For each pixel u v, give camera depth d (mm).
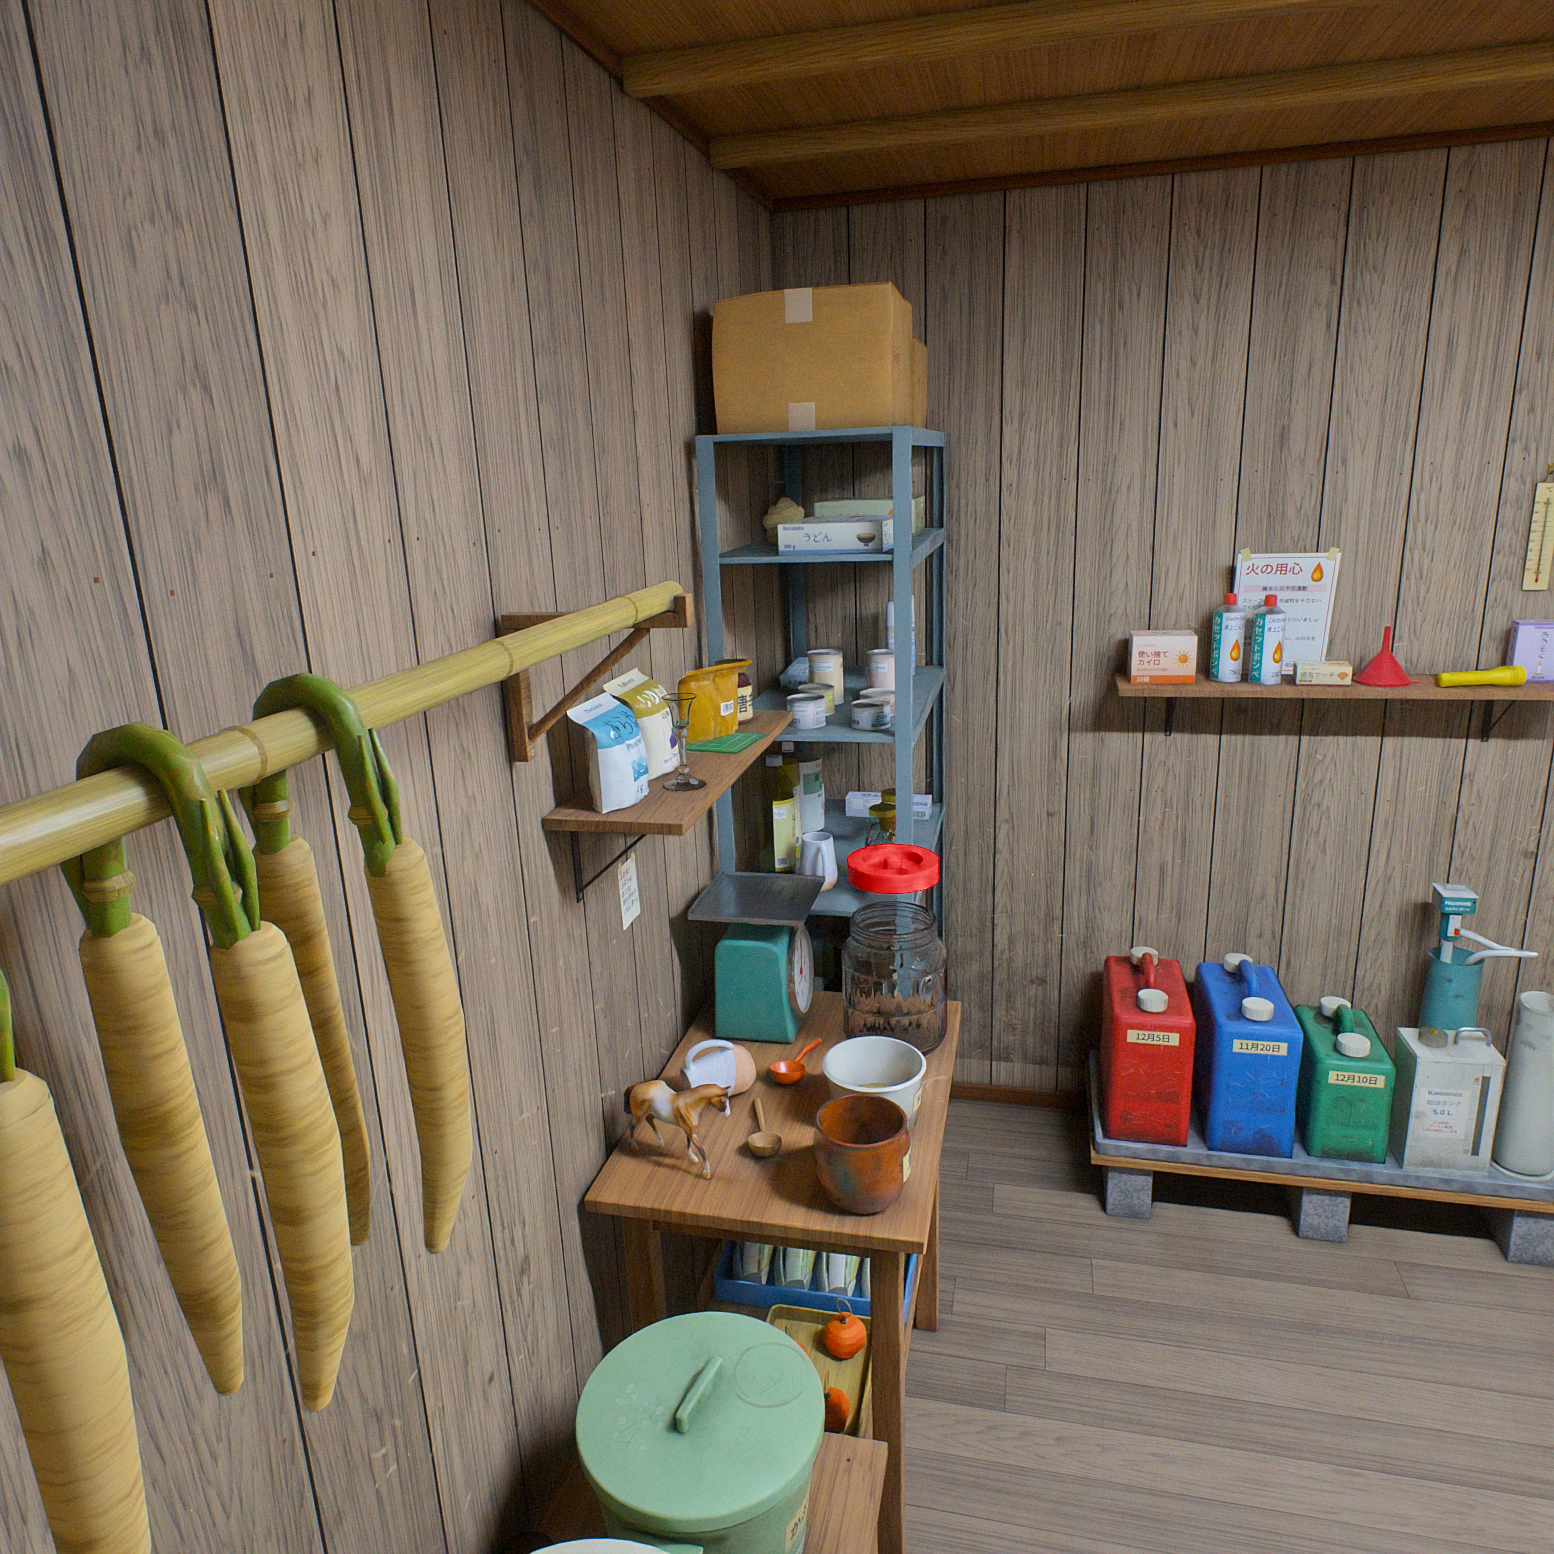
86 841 520
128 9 822
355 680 1116
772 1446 1341
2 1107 435
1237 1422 2131
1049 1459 2069
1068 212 2556
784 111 2022
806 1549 1477
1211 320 2547
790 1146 1791
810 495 2875
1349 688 2521
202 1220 655
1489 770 2668
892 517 2244
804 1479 1359
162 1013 618
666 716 1735
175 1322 901
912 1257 2158
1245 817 2836
